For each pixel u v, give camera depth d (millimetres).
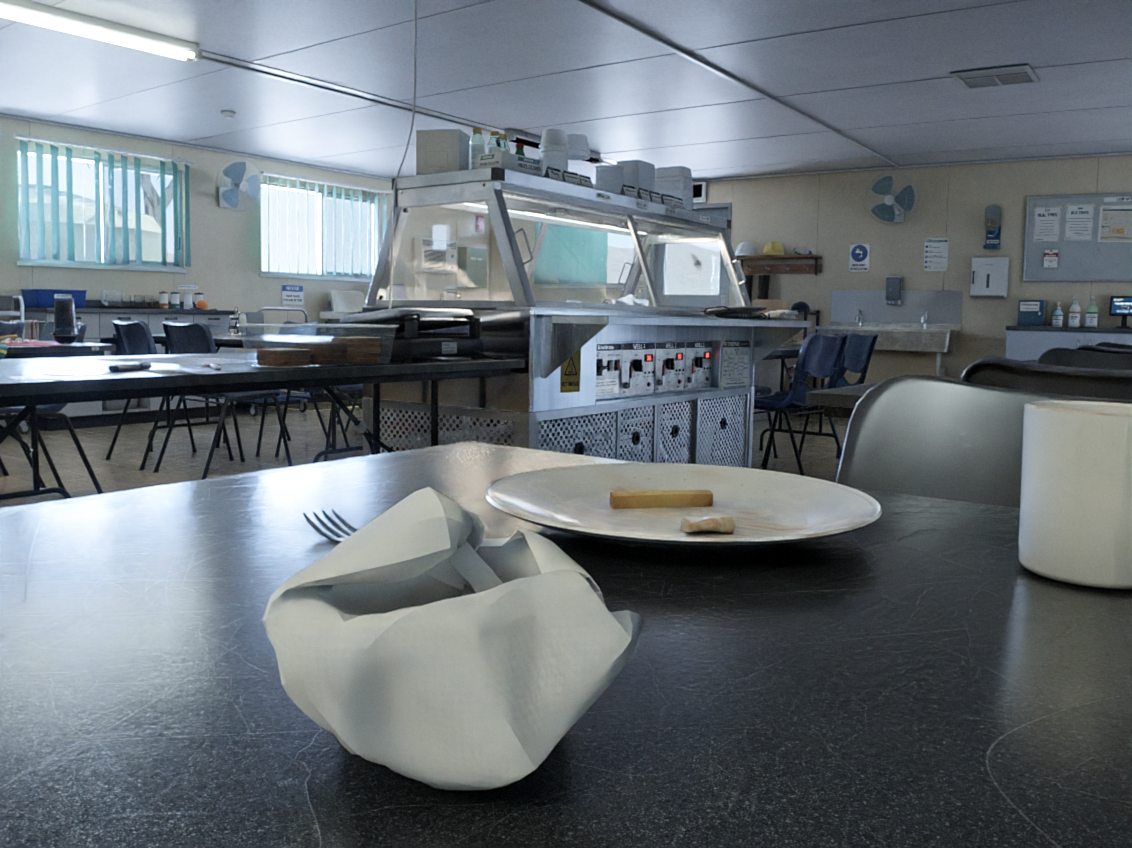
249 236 8391
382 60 5195
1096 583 467
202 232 7995
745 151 7805
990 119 6283
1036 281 7679
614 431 3469
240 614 410
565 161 3563
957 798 258
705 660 366
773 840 237
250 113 6603
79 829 233
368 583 247
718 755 285
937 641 391
